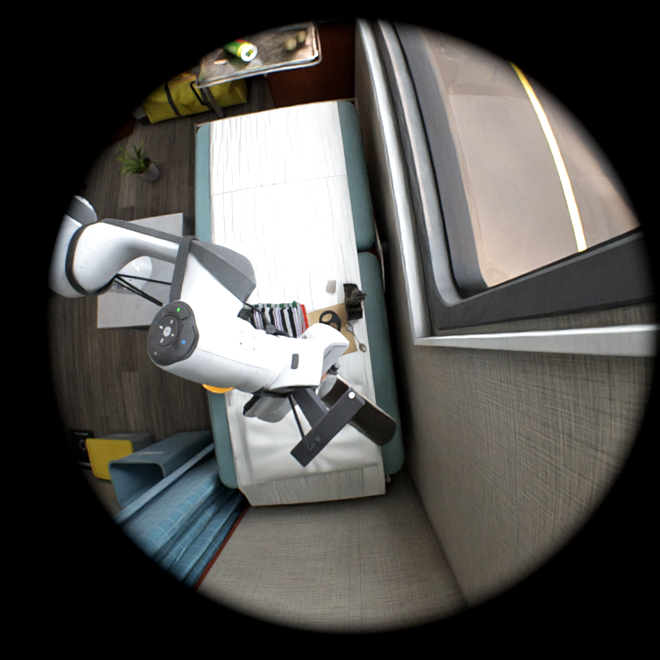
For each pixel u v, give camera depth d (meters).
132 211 1.734
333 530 0.833
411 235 0.594
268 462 0.784
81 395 1.662
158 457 1.157
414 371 0.826
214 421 0.867
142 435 1.584
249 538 0.814
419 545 0.714
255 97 1.777
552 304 0.212
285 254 0.894
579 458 0.199
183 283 0.330
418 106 0.544
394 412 0.868
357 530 0.819
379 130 0.863
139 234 0.337
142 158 1.514
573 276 0.184
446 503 0.615
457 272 0.509
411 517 0.852
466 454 0.466
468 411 0.442
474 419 0.420
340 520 0.884
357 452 0.796
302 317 0.862
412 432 0.978
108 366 1.674
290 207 0.901
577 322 0.196
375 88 0.622
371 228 0.903
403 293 0.847
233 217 0.900
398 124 0.624
